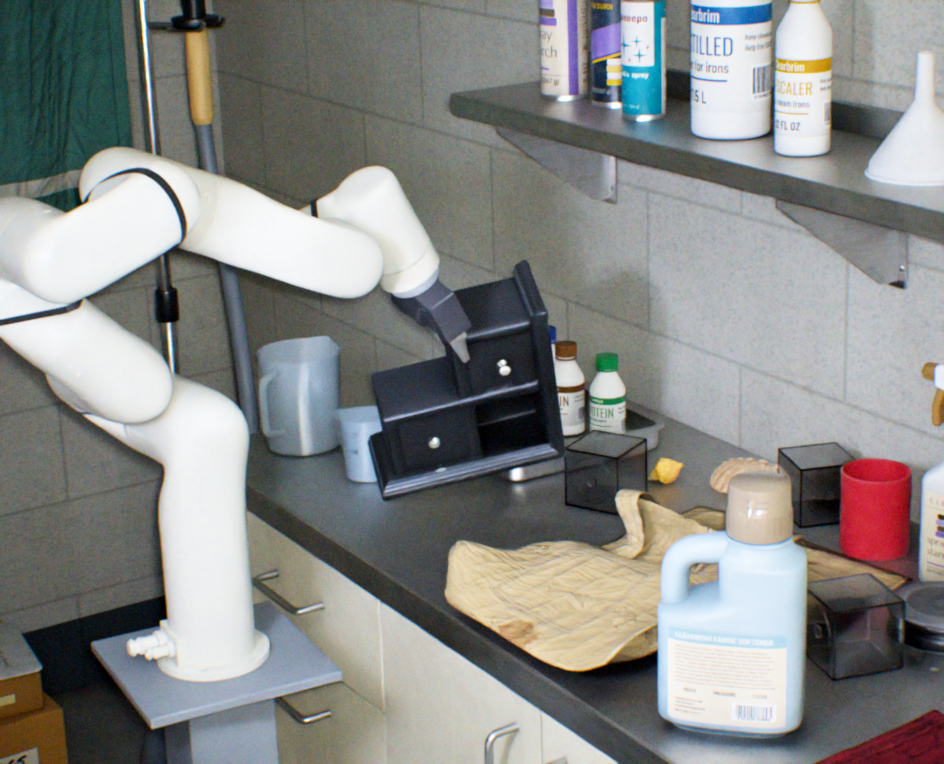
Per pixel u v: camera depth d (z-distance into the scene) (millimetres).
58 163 3414
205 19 2946
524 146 2705
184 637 2153
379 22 3288
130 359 2011
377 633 2404
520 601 2132
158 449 2102
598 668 2039
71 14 3374
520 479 2554
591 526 2406
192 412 2076
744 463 2522
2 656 3646
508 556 2196
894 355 2369
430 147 3221
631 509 2289
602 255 2857
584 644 2022
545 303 3011
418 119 3237
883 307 2370
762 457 2616
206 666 2159
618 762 1927
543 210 2968
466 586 2144
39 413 3842
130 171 1913
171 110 3842
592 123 2457
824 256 2444
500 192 3063
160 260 3123
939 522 2161
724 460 2610
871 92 2319
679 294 2715
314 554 2446
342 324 3614
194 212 1943
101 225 1880
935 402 2148
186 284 3946
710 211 2622
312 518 2461
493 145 3054
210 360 4015
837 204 2074
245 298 3962
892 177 2080
